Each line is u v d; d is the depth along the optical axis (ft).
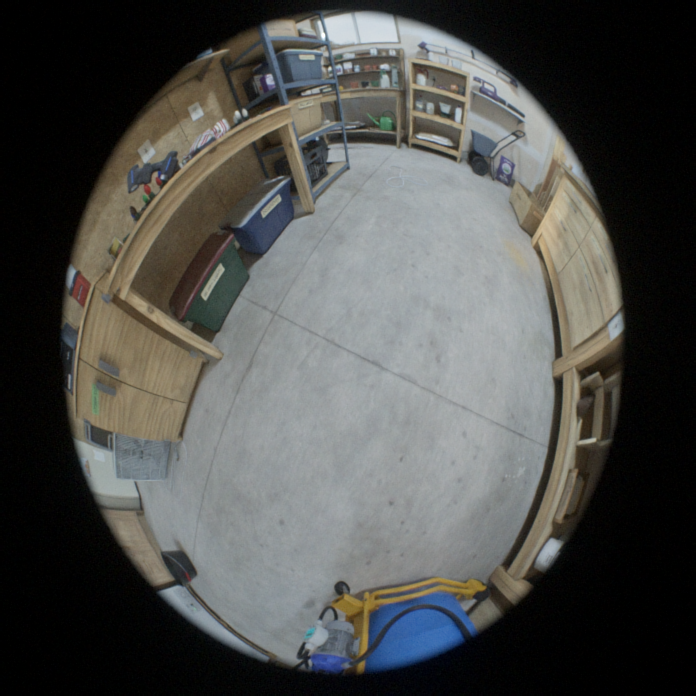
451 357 2.176
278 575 1.341
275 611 0.888
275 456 2.097
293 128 2.122
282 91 1.297
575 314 0.977
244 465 2.087
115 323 0.786
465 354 2.148
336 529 1.649
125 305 1.019
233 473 2.051
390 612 0.643
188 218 2.179
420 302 2.527
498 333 2.130
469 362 2.099
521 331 2.033
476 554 0.999
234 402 2.453
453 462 1.713
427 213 3.248
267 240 3.339
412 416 2.028
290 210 3.548
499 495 1.309
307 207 3.643
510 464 1.428
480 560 0.903
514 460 1.424
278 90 1.254
